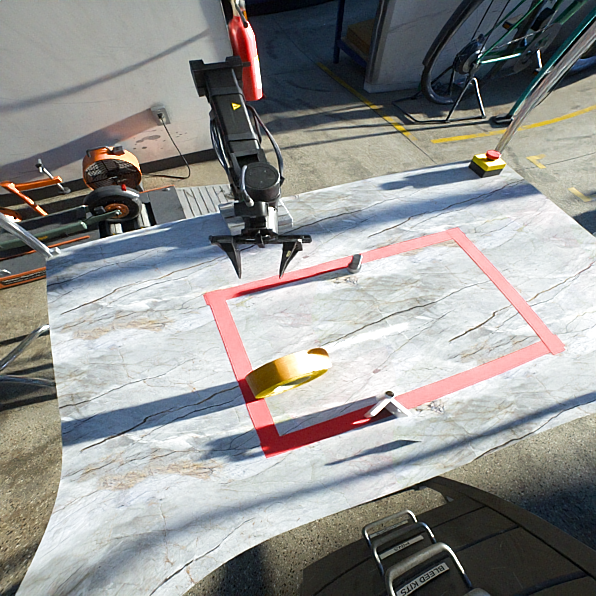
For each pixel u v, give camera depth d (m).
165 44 1.538
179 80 1.671
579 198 2.051
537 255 0.818
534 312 0.731
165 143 2.007
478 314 0.730
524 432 0.592
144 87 1.652
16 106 1.612
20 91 1.574
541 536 0.619
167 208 1.858
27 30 1.460
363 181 0.964
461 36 2.583
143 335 0.706
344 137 2.375
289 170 2.174
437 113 2.588
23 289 1.688
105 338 0.702
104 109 1.689
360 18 3.584
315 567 0.752
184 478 0.556
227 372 0.662
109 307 0.743
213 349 0.689
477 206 0.910
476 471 1.223
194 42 1.558
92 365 0.669
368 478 0.557
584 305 0.739
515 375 0.654
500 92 2.778
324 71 3.007
